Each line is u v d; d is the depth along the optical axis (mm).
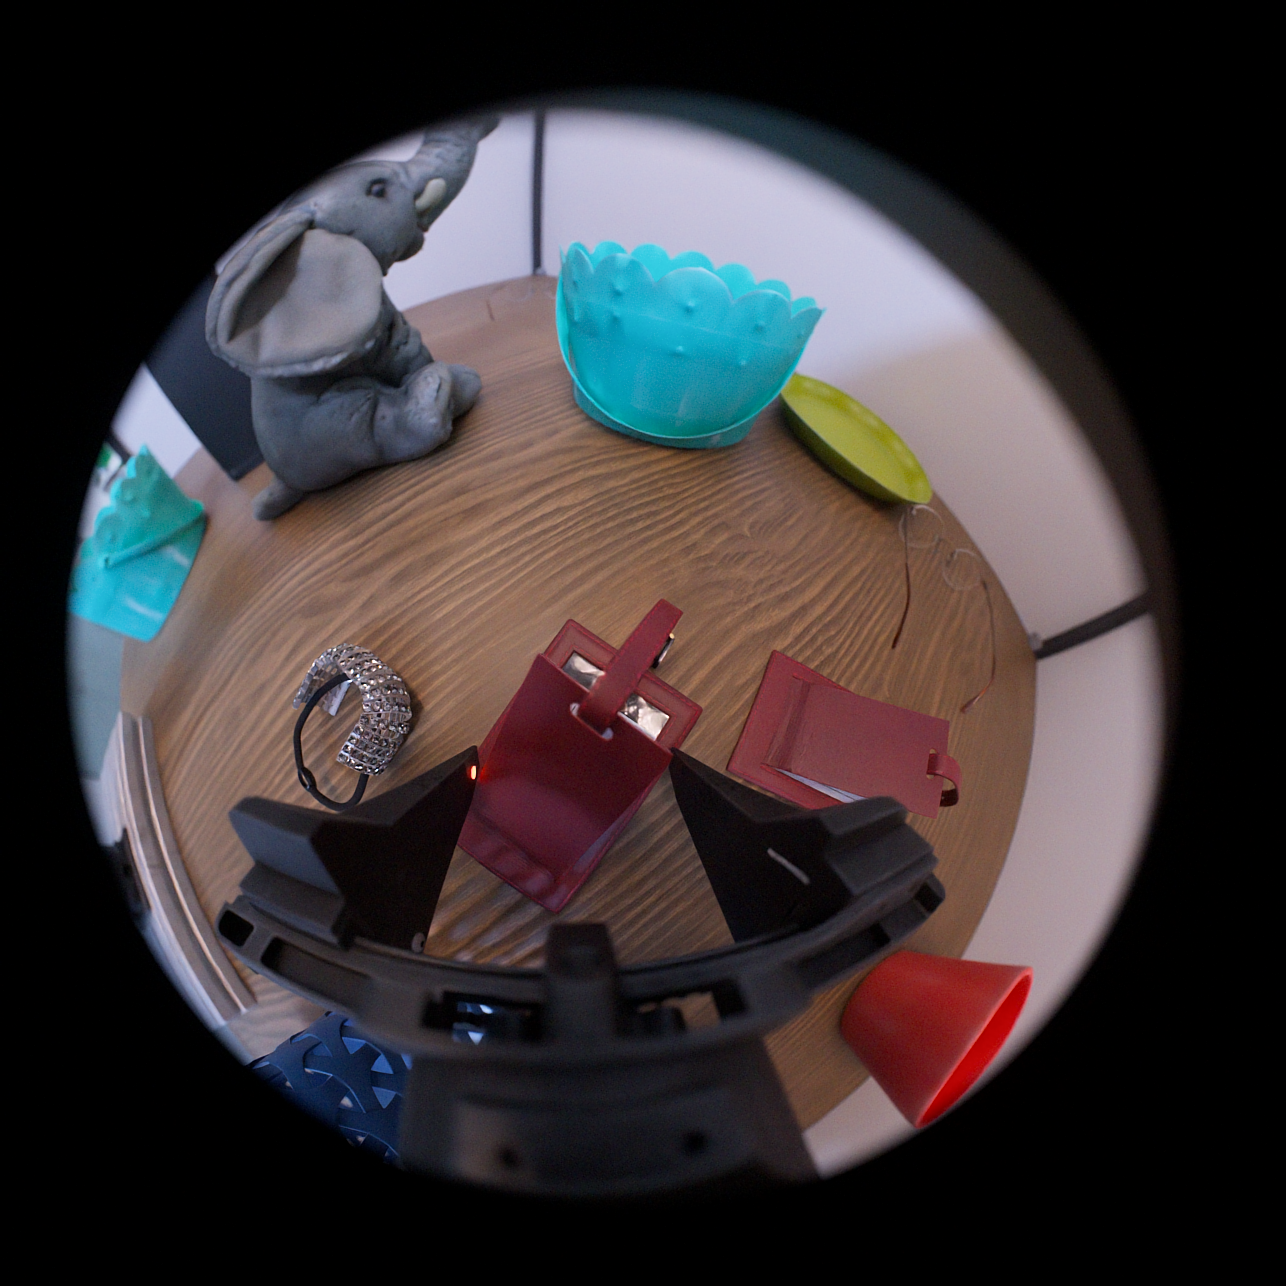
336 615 138
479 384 186
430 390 131
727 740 144
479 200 189
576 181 184
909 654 177
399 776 119
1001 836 138
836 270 163
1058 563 157
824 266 168
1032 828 120
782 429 241
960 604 209
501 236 295
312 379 86
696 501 189
